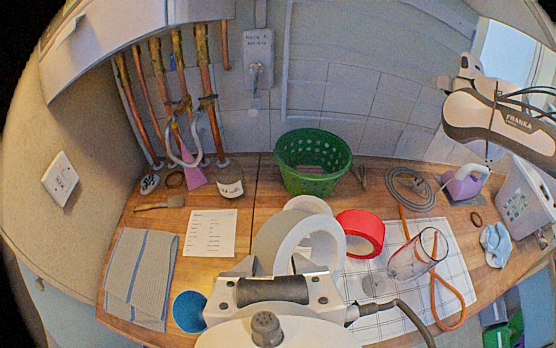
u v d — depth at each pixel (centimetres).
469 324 94.2
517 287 80.5
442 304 33.8
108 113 31.5
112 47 9.8
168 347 24.1
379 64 41.2
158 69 30.4
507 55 32.1
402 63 37.5
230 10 24.8
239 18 30.2
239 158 60.1
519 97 13.1
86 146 25.3
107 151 34.3
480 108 17.3
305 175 41.0
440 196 57.3
